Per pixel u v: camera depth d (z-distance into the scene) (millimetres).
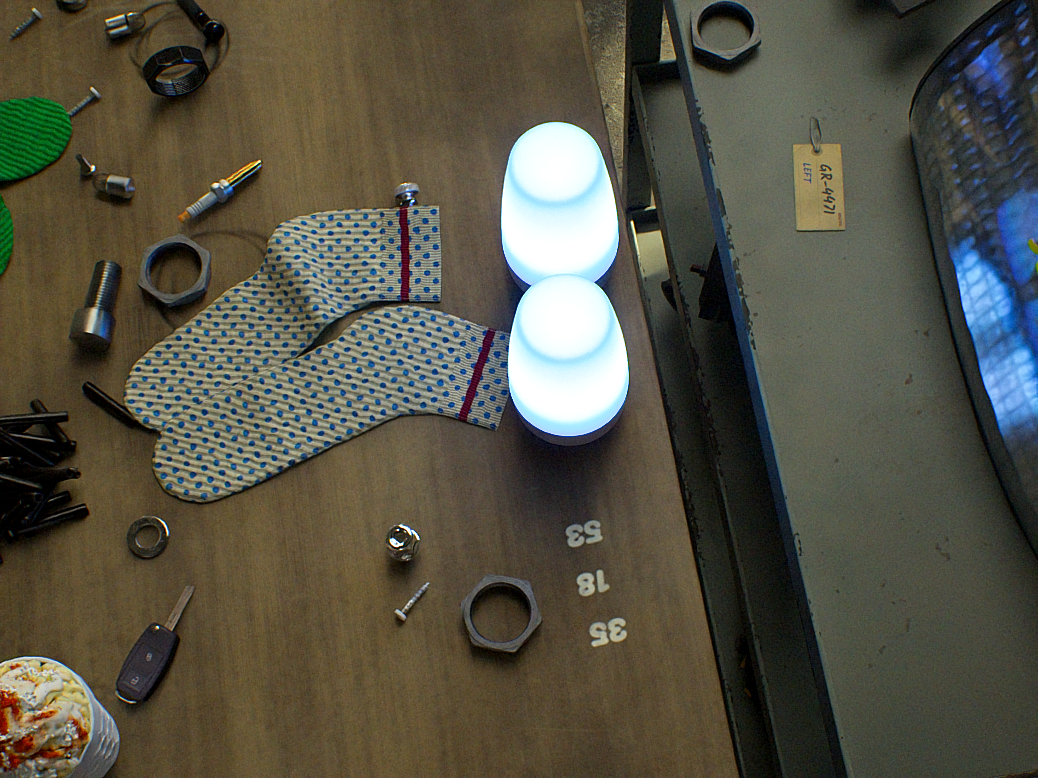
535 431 1106
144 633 1090
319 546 1117
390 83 1229
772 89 1178
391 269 1175
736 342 1464
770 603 1387
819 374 1106
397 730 1074
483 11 1245
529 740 1067
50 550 1126
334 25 1248
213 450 1138
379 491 1127
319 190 1204
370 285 1169
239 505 1129
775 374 1108
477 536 1113
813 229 1139
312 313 1154
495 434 1136
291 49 1243
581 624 1090
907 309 1118
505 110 1217
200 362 1160
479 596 1099
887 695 1035
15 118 1230
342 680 1086
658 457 1124
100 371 1166
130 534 1122
